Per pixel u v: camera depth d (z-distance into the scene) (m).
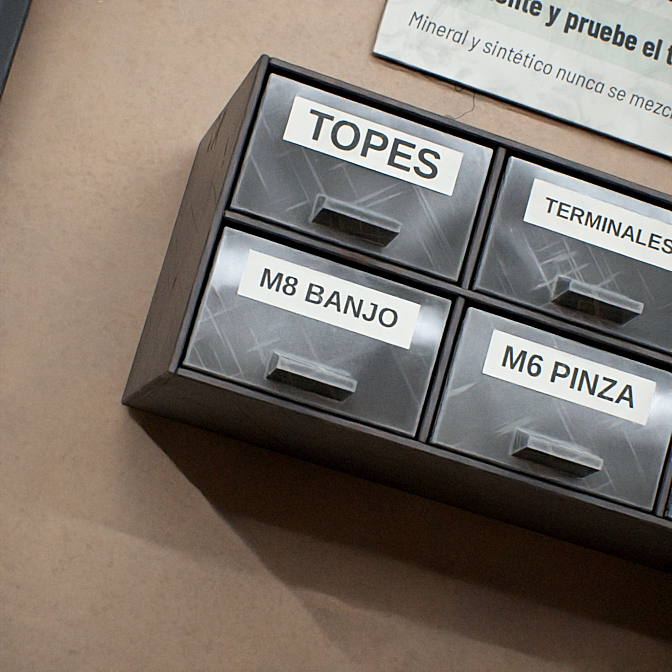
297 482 0.752
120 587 0.733
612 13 0.799
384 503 0.759
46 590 0.726
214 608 0.740
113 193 0.748
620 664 0.774
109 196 0.748
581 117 0.791
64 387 0.736
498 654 0.763
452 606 0.761
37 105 0.745
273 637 0.744
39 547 0.727
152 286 0.748
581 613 0.772
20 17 0.727
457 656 0.759
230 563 0.743
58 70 0.749
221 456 0.747
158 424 0.742
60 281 0.740
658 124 0.798
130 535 0.736
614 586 0.777
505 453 0.629
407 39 0.778
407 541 0.759
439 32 0.781
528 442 0.632
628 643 0.775
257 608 0.743
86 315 0.741
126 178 0.750
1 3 0.726
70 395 0.736
